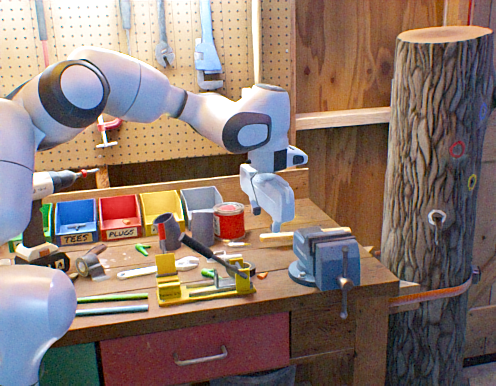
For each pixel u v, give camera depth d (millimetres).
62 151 1733
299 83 1947
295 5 1867
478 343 2497
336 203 2116
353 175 2098
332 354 1434
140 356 1286
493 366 2512
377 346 1460
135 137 1773
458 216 1435
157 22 1689
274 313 1337
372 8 1931
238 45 1765
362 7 1922
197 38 1713
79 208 1777
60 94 840
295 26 1887
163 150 1806
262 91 1184
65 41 1645
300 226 1722
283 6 1763
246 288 1332
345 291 1236
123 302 1318
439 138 1372
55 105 844
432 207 1425
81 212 1782
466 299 1571
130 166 1893
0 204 791
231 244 1581
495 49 2099
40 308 747
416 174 1430
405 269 1526
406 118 1414
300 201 1933
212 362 1335
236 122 1148
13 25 1601
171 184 1839
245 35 1761
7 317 741
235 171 1985
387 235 1573
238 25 1747
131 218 1817
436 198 1416
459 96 1338
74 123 869
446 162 1386
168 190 1842
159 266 1334
